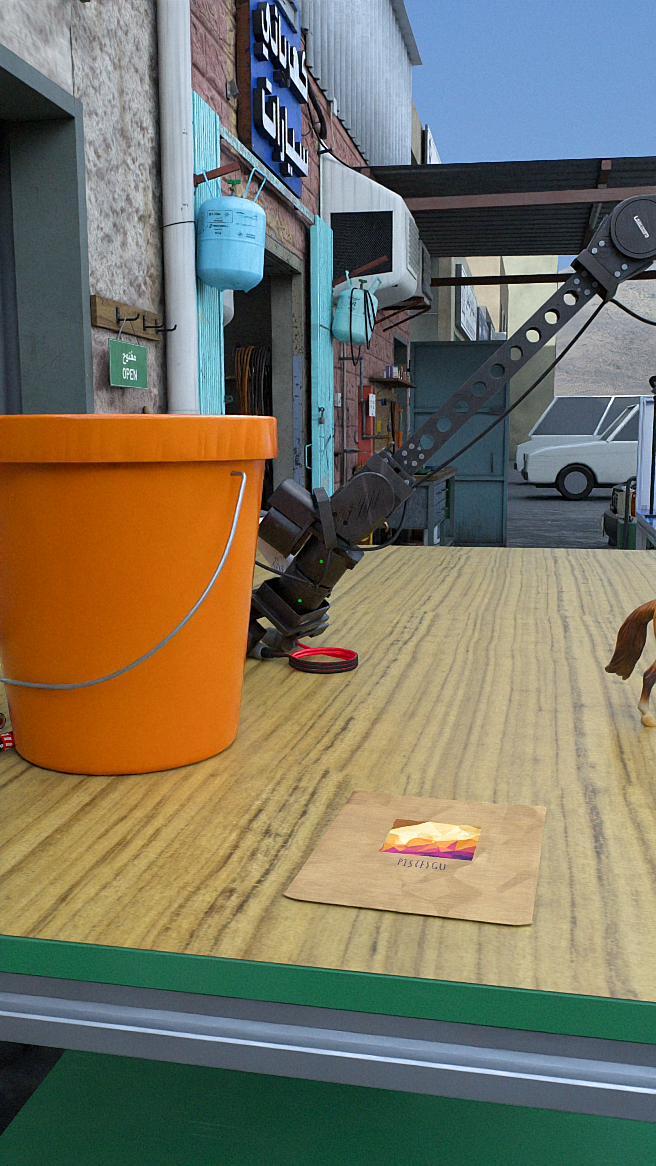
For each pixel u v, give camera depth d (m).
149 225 3.418
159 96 3.417
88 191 2.964
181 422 0.714
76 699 0.757
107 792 0.742
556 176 7.021
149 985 0.518
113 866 0.614
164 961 0.514
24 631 0.759
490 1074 0.498
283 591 1.162
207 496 0.749
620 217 1.029
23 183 2.901
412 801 0.718
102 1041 0.540
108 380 3.127
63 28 2.776
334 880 0.590
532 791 0.740
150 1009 0.543
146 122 3.362
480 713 0.947
